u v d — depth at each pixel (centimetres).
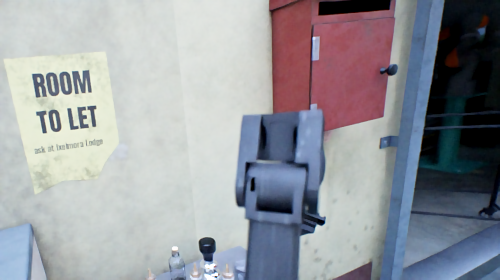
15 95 54.7
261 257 29.9
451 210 220.5
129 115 63.8
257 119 32.6
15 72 53.8
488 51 346.3
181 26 63.3
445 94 287.4
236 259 76.2
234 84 71.6
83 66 57.9
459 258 169.5
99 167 64.1
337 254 103.8
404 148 94.9
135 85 62.7
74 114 59.5
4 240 54.3
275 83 74.6
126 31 59.4
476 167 287.4
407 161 95.2
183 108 68.1
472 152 331.7
